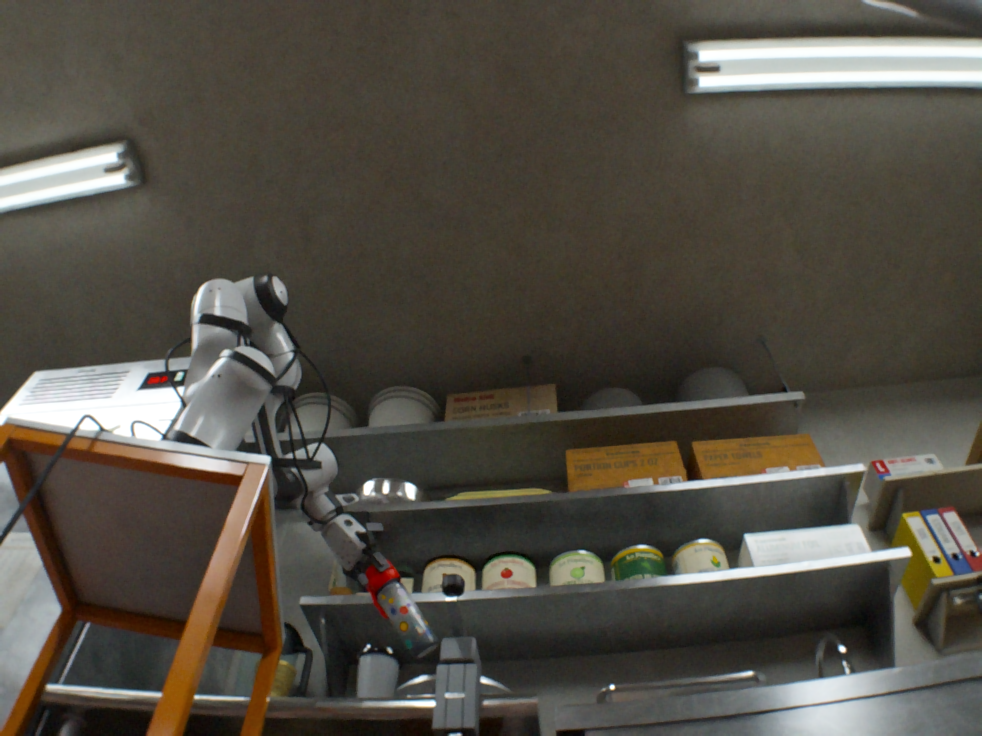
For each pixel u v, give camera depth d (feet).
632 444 7.958
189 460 2.753
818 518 6.903
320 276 8.254
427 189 7.632
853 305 8.345
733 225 7.796
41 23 6.497
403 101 7.081
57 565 3.178
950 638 5.857
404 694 4.882
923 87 6.775
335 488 8.428
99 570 3.262
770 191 7.547
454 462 8.147
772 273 8.128
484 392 8.634
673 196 7.622
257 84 6.966
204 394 3.765
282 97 7.049
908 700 3.487
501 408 8.324
